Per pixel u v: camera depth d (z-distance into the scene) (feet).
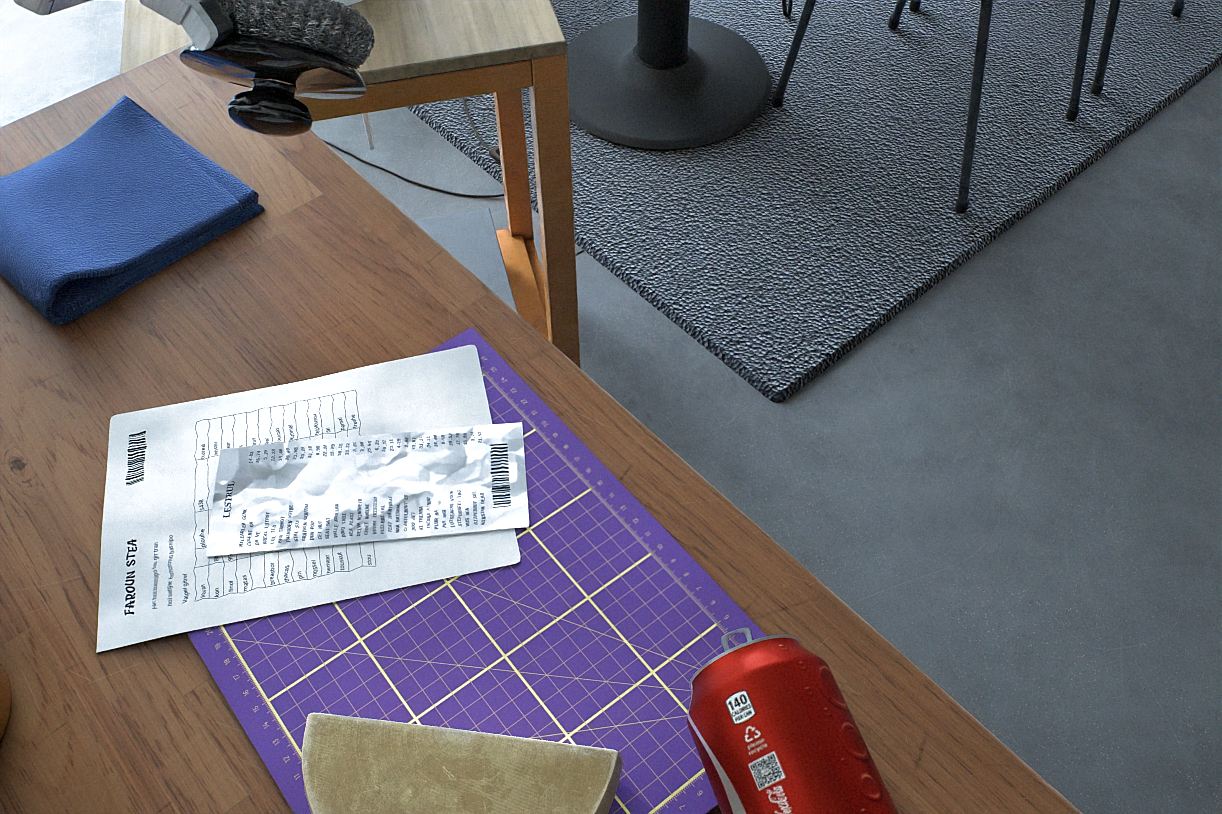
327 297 2.183
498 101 5.141
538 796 1.464
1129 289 6.250
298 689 1.661
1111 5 6.893
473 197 6.754
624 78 7.236
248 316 2.152
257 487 1.886
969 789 1.570
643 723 1.627
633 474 1.915
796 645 1.514
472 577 1.781
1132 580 5.083
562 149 4.000
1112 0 6.870
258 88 1.916
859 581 5.090
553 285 4.542
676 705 1.644
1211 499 5.359
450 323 2.138
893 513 5.320
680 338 6.028
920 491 5.399
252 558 1.801
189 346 2.104
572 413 1.999
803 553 5.185
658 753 1.598
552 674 1.676
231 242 2.283
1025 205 6.638
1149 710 4.688
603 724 1.626
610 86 7.219
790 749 1.384
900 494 5.388
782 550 1.820
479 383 2.029
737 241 6.446
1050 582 5.080
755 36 7.746
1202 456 5.520
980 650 4.870
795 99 7.291
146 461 1.932
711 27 7.679
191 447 1.950
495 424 1.969
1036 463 5.499
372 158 6.992
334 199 2.364
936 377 5.849
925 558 5.164
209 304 2.173
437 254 2.257
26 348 2.103
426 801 1.462
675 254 6.380
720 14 7.919
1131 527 5.262
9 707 1.642
